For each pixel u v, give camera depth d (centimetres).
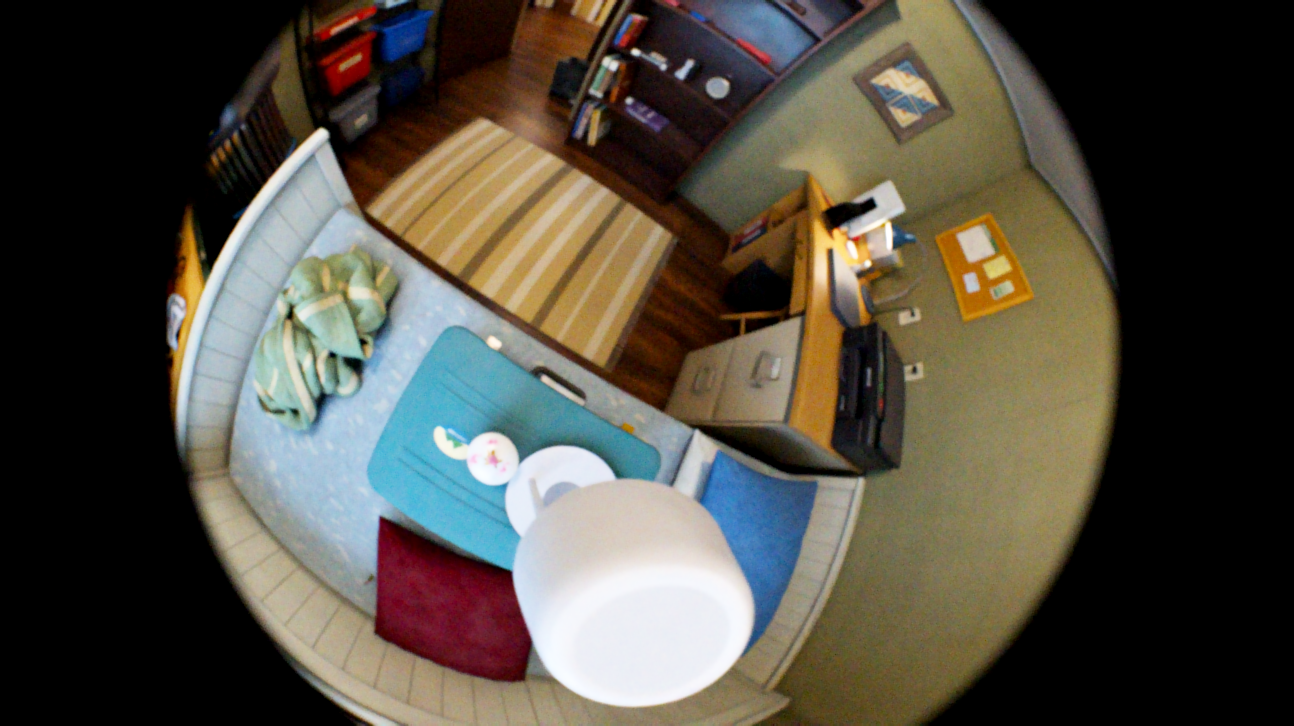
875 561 53.1
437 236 96.2
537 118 133.0
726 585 11.2
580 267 125.4
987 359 47.7
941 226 81.8
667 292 145.7
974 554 21.5
